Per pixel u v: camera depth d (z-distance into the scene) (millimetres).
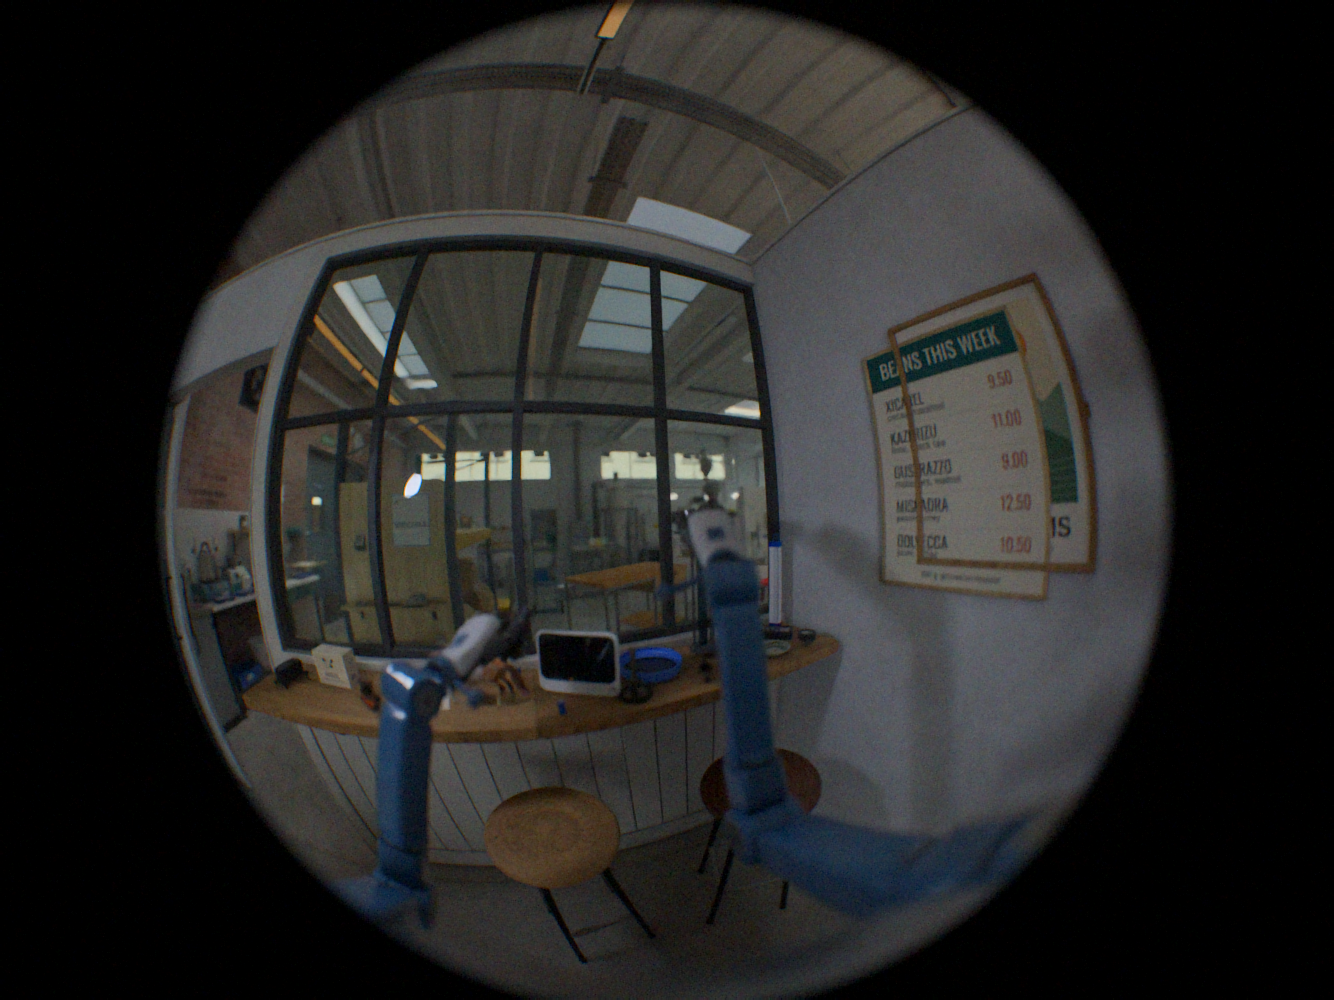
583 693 693
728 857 521
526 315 867
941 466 609
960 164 247
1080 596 256
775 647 908
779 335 1136
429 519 1777
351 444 3632
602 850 420
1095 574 225
